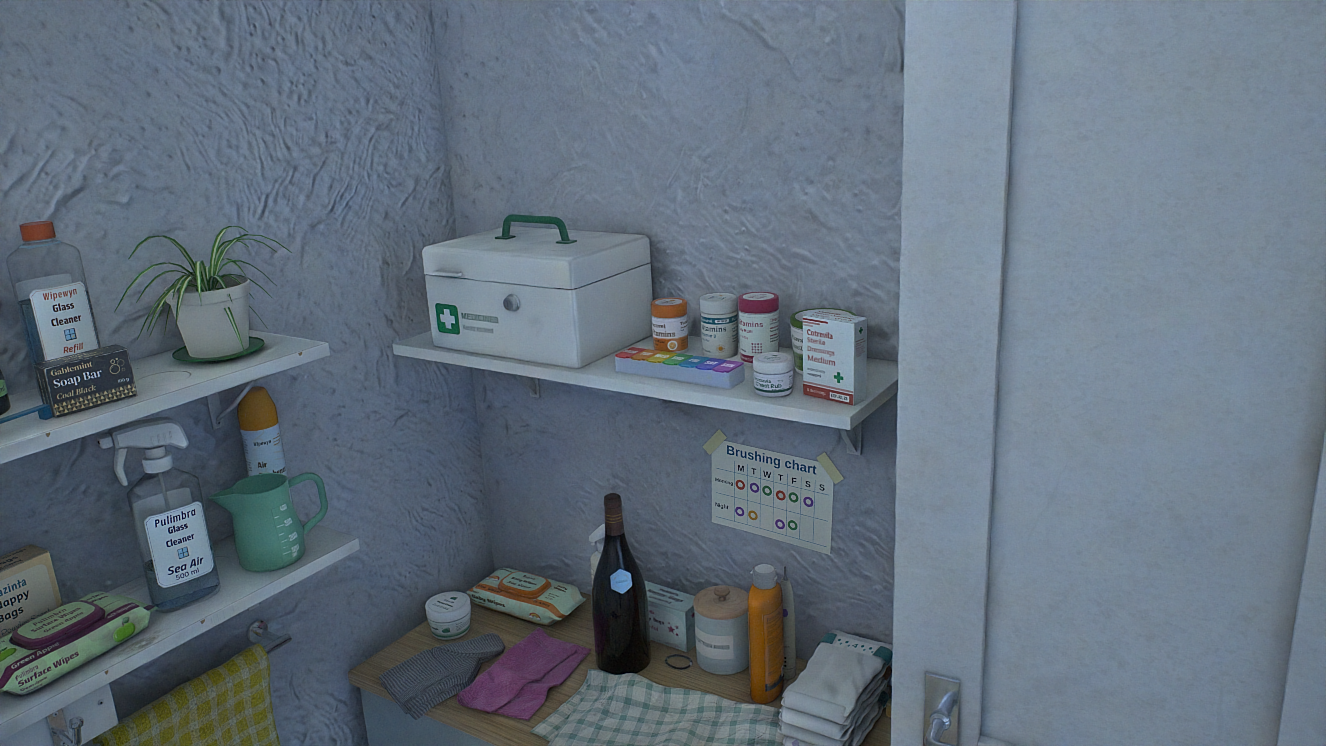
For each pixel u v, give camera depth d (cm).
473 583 193.7
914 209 106.1
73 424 109.0
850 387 122.9
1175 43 91.7
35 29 117.6
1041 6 96.1
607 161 156.9
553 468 181.9
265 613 154.4
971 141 101.3
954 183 103.3
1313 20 86.4
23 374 121.1
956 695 119.5
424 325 174.8
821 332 123.8
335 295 158.2
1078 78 96.3
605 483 176.0
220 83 137.7
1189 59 91.5
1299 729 102.3
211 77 136.5
